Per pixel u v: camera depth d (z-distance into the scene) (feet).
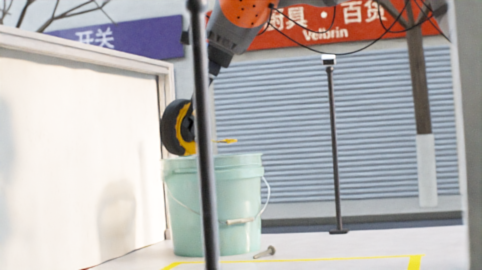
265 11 5.165
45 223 6.062
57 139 6.289
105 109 7.254
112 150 7.322
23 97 5.786
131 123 7.846
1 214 5.372
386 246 6.827
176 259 6.903
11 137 5.578
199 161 2.751
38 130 6.035
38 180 5.978
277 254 6.840
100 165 7.072
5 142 5.505
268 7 5.138
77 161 6.658
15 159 5.609
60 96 6.377
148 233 8.073
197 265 6.487
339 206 8.020
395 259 6.074
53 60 6.302
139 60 7.707
